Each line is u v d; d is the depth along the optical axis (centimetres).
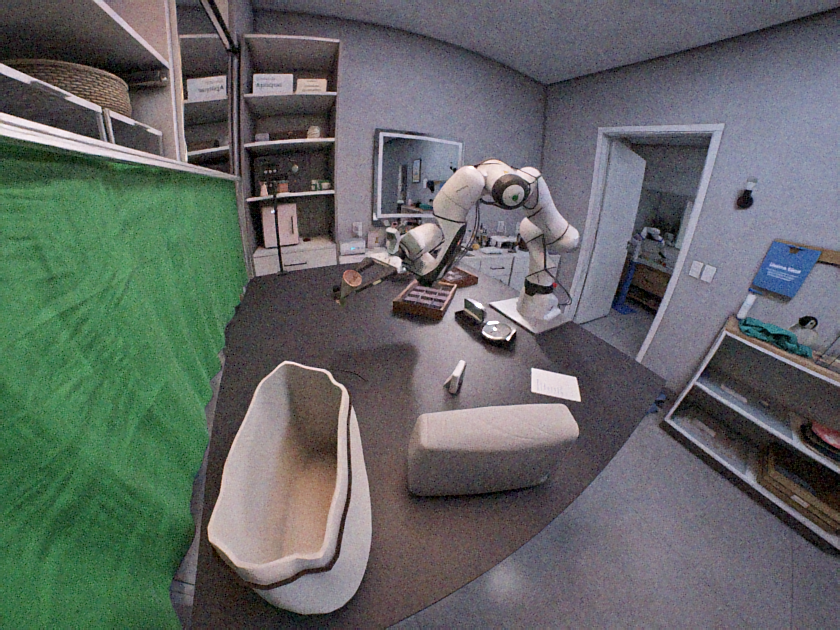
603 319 281.0
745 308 90.3
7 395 8.2
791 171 61.7
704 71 81.7
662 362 153.6
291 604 13.1
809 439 50.8
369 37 131.9
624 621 44.9
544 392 60.8
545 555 72.8
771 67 55.0
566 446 31.5
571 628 47.0
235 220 104.5
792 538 46.9
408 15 117.4
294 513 31.7
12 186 9.5
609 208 202.8
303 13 107.3
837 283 52.6
